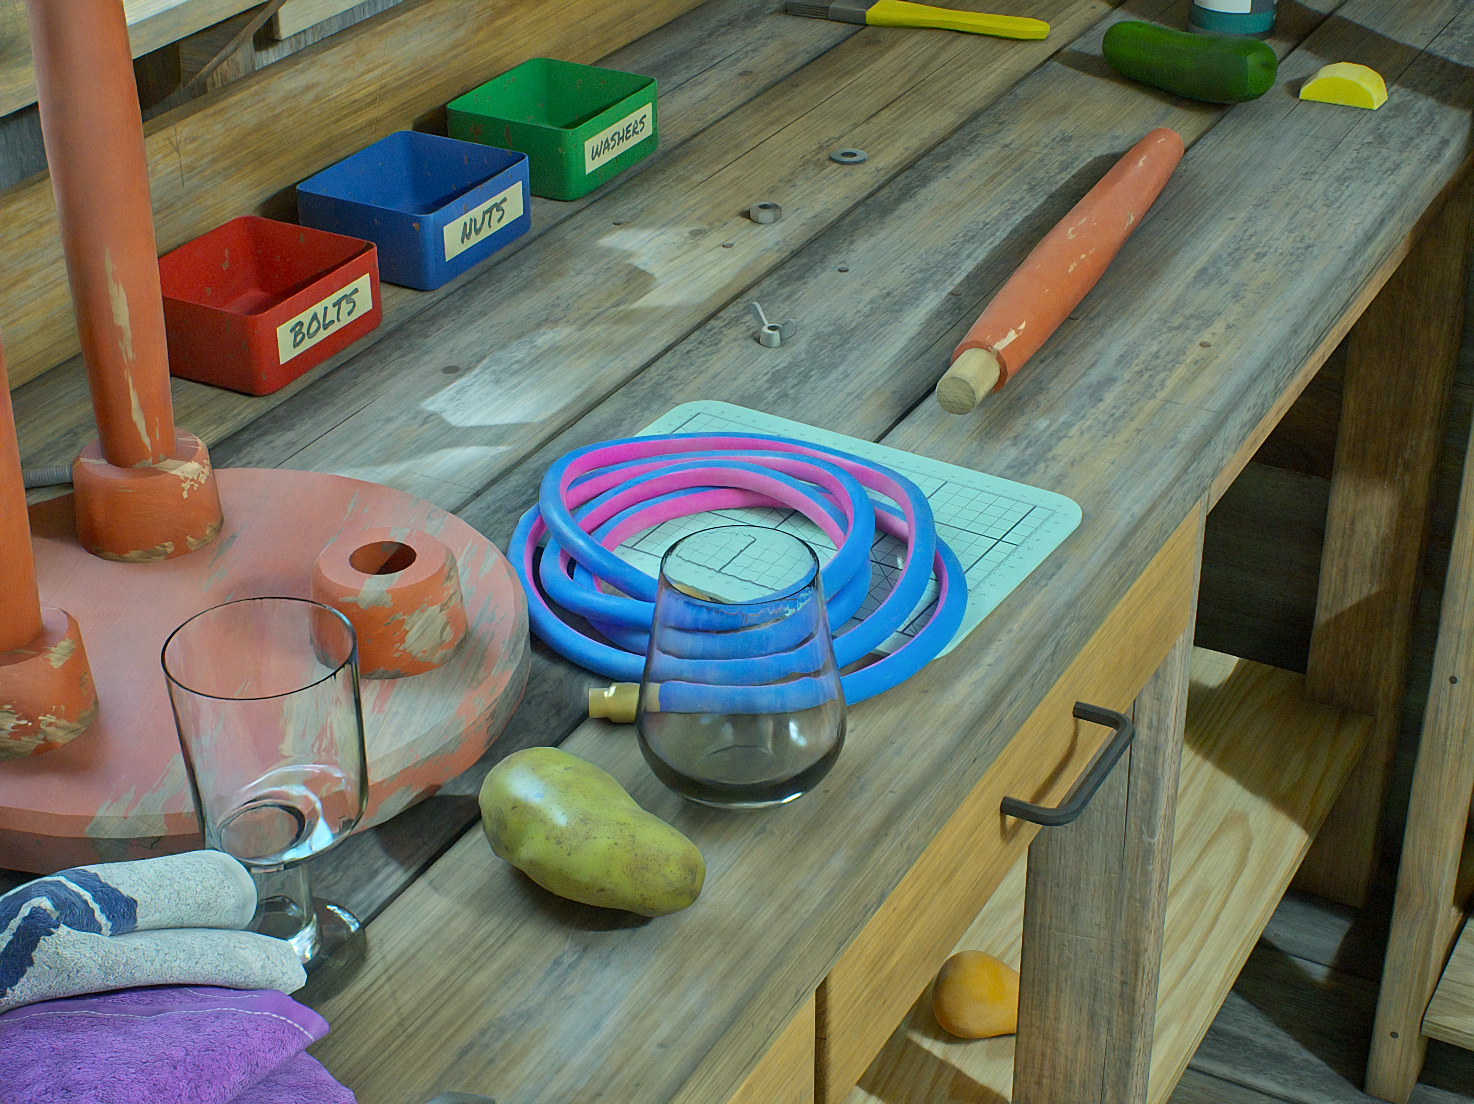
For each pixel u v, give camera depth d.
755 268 1.496
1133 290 1.464
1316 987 2.255
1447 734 1.930
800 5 1.916
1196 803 2.135
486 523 1.224
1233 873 2.049
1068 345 1.398
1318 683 2.261
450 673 1.041
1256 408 1.377
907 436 1.302
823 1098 1.087
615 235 1.542
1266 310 1.438
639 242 1.532
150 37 1.228
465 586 1.104
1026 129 1.702
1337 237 1.532
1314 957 2.292
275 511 1.165
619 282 1.479
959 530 1.208
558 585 1.133
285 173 1.523
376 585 1.027
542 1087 0.870
